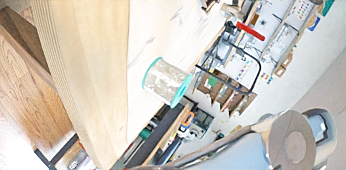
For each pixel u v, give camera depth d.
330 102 1.917
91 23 0.124
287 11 2.179
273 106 3.468
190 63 0.508
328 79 2.202
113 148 0.324
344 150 1.248
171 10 0.225
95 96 0.184
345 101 1.571
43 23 0.104
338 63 2.033
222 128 4.757
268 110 3.600
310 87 2.736
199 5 0.306
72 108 0.180
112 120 0.256
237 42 2.409
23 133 1.136
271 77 3.121
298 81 2.829
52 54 0.125
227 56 2.685
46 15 0.095
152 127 4.351
